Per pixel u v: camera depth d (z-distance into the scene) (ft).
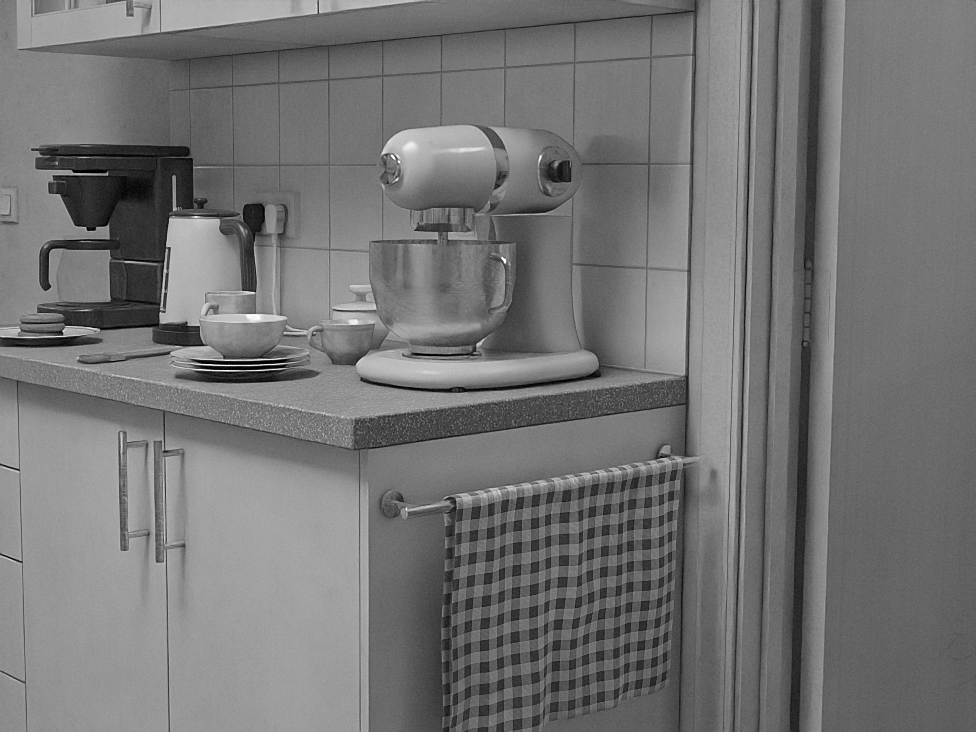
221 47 9.311
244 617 6.778
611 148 7.562
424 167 6.707
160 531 6.984
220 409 6.648
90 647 7.803
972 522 8.173
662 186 7.346
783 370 7.199
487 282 6.781
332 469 6.241
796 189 7.209
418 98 8.561
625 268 7.553
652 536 6.908
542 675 6.504
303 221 9.404
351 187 9.044
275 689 6.646
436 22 7.754
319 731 6.436
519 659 6.428
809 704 7.504
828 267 7.243
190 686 7.142
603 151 7.601
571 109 7.735
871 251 7.374
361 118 8.932
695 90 7.195
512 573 6.382
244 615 6.777
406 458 6.203
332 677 6.343
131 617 7.486
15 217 12.100
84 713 7.899
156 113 10.557
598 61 7.582
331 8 7.344
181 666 7.186
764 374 7.169
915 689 7.964
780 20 6.999
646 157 7.405
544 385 6.974
